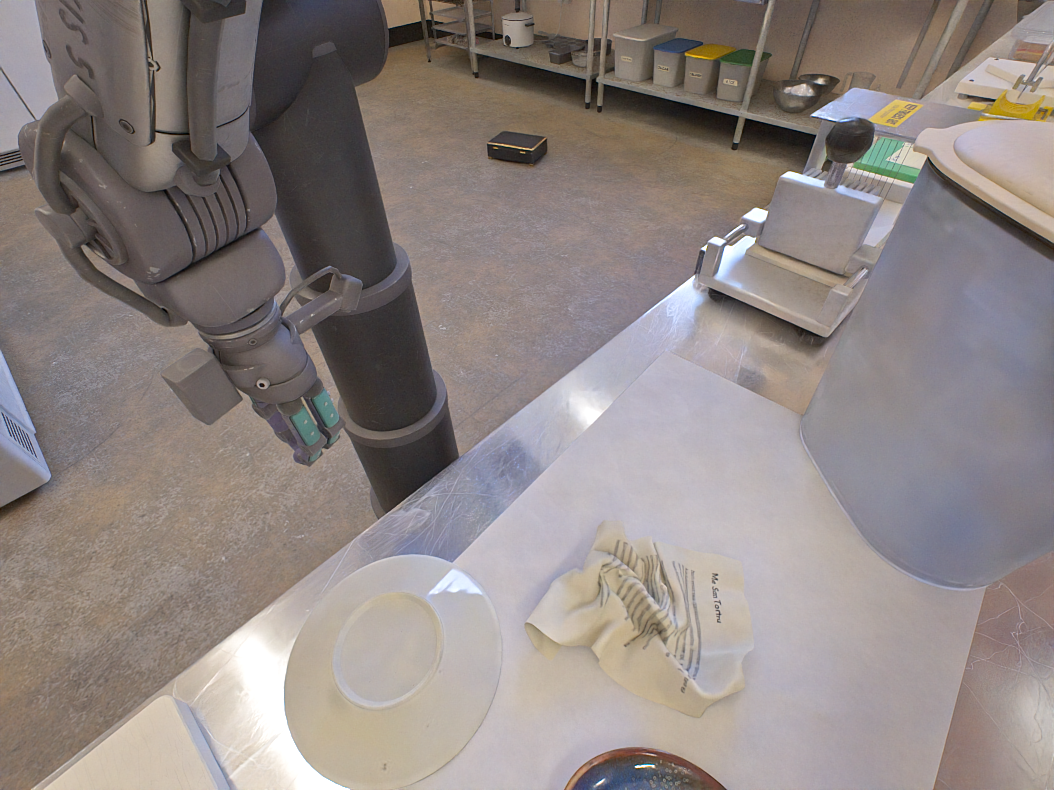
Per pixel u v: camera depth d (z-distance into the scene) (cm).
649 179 284.4
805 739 29.5
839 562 36.7
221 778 28.6
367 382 53.3
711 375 50.2
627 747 28.4
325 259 43.7
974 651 32.5
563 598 34.1
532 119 355.4
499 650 32.9
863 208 49.8
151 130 14.9
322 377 181.5
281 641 34.1
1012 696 30.7
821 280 55.5
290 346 25.8
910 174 77.1
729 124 338.2
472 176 293.9
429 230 252.0
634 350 53.1
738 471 42.4
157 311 20.9
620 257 230.1
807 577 36.0
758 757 29.0
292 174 38.4
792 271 57.2
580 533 38.9
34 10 285.4
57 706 111.7
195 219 18.9
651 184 280.1
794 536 38.2
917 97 236.3
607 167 297.0
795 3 303.3
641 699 31.1
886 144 85.1
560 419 46.9
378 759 28.7
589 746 29.6
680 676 29.7
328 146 37.9
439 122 356.7
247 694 32.0
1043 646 32.6
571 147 319.1
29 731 108.6
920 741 29.3
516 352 187.7
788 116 284.8
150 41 12.5
